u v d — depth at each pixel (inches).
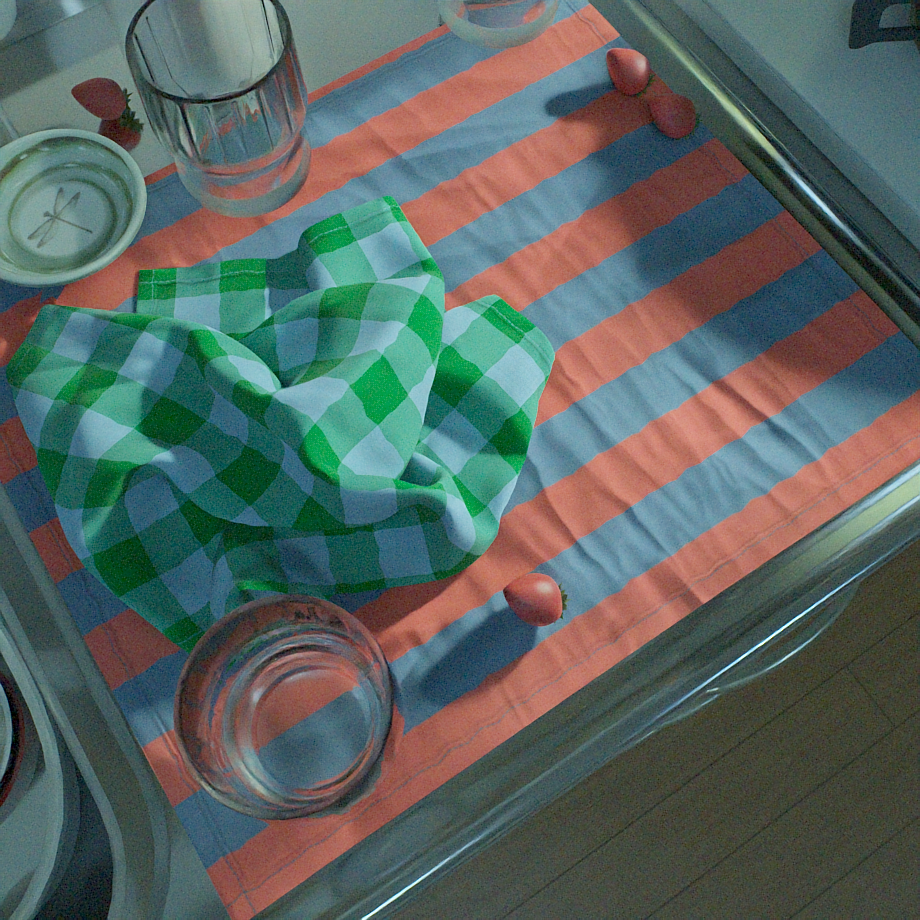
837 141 21.67
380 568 17.81
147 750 16.78
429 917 44.36
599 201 20.90
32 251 20.09
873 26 21.68
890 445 18.79
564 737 16.73
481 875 45.00
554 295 20.05
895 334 19.66
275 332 19.06
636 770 46.67
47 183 20.70
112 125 21.75
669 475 18.59
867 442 18.82
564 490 18.49
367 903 15.74
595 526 18.22
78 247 20.12
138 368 18.38
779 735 47.23
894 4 21.14
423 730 16.88
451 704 17.04
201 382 18.57
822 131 21.91
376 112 21.81
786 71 22.07
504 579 17.86
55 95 22.07
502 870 45.07
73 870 22.91
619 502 18.39
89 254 20.01
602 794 46.27
